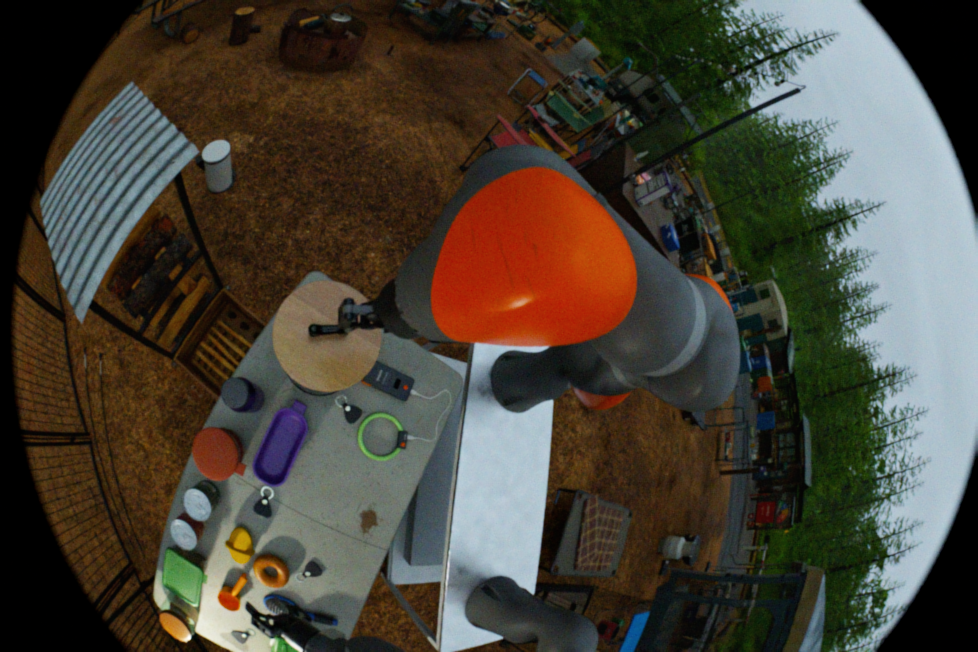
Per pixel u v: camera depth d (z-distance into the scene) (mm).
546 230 143
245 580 378
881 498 7679
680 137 2178
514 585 812
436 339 268
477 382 1011
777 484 7294
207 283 924
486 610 701
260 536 478
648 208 2045
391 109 1959
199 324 844
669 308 251
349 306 304
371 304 319
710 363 370
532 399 978
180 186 415
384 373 798
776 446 8245
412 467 797
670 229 2010
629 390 677
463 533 828
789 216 15763
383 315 303
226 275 1080
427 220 1938
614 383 655
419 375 887
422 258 216
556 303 151
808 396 12178
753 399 10153
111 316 320
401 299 250
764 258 15972
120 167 216
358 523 653
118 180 222
